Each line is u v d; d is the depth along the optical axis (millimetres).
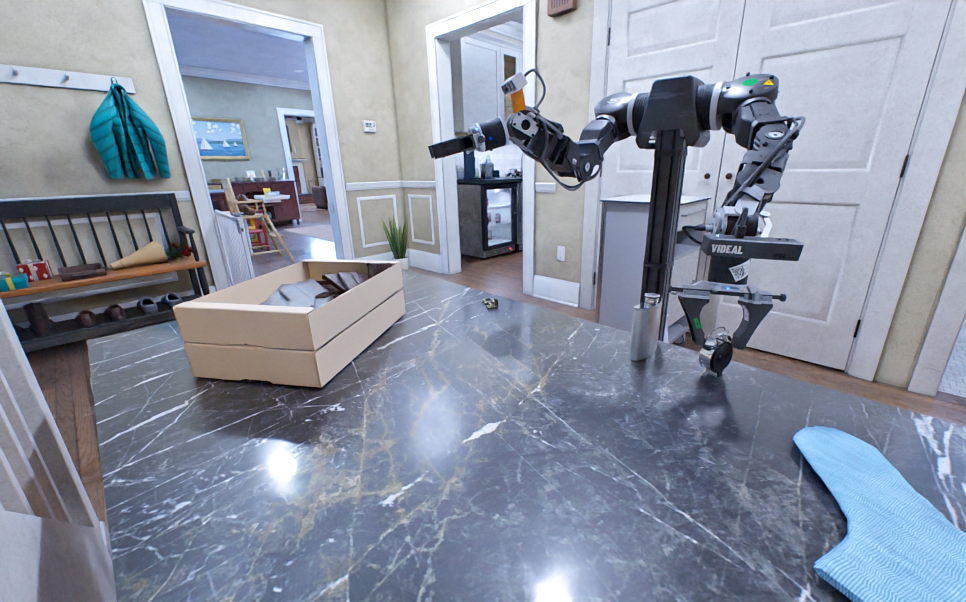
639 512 406
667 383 643
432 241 4095
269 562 362
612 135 1001
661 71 2260
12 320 2394
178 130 2770
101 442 528
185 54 5864
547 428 539
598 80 2502
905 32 1615
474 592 333
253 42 5380
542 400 603
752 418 551
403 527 395
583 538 379
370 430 542
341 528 395
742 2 1942
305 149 13489
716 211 634
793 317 2119
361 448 507
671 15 2162
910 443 497
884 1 1639
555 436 522
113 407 607
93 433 1671
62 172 2425
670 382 646
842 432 495
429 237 4113
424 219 4096
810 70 1838
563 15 2566
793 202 2003
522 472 462
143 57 2586
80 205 2463
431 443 514
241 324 633
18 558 441
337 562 361
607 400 600
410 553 368
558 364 711
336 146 3605
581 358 731
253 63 6428
